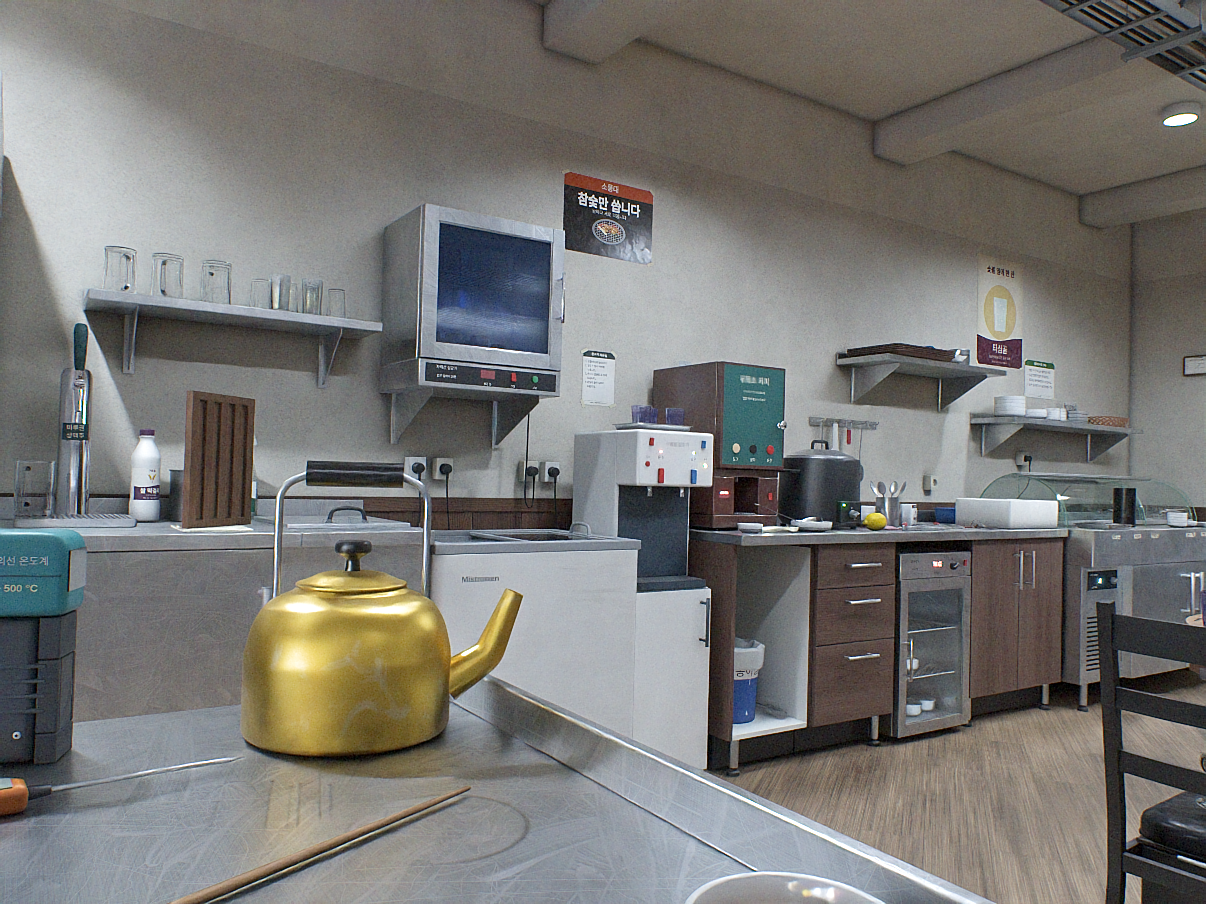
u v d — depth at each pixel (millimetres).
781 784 3079
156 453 2458
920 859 2496
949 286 4715
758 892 402
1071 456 5350
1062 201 5302
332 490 2939
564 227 3424
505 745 670
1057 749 3580
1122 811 1564
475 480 3219
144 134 2638
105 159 2583
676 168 3722
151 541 2059
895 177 4480
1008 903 2247
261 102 2819
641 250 3622
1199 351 5391
